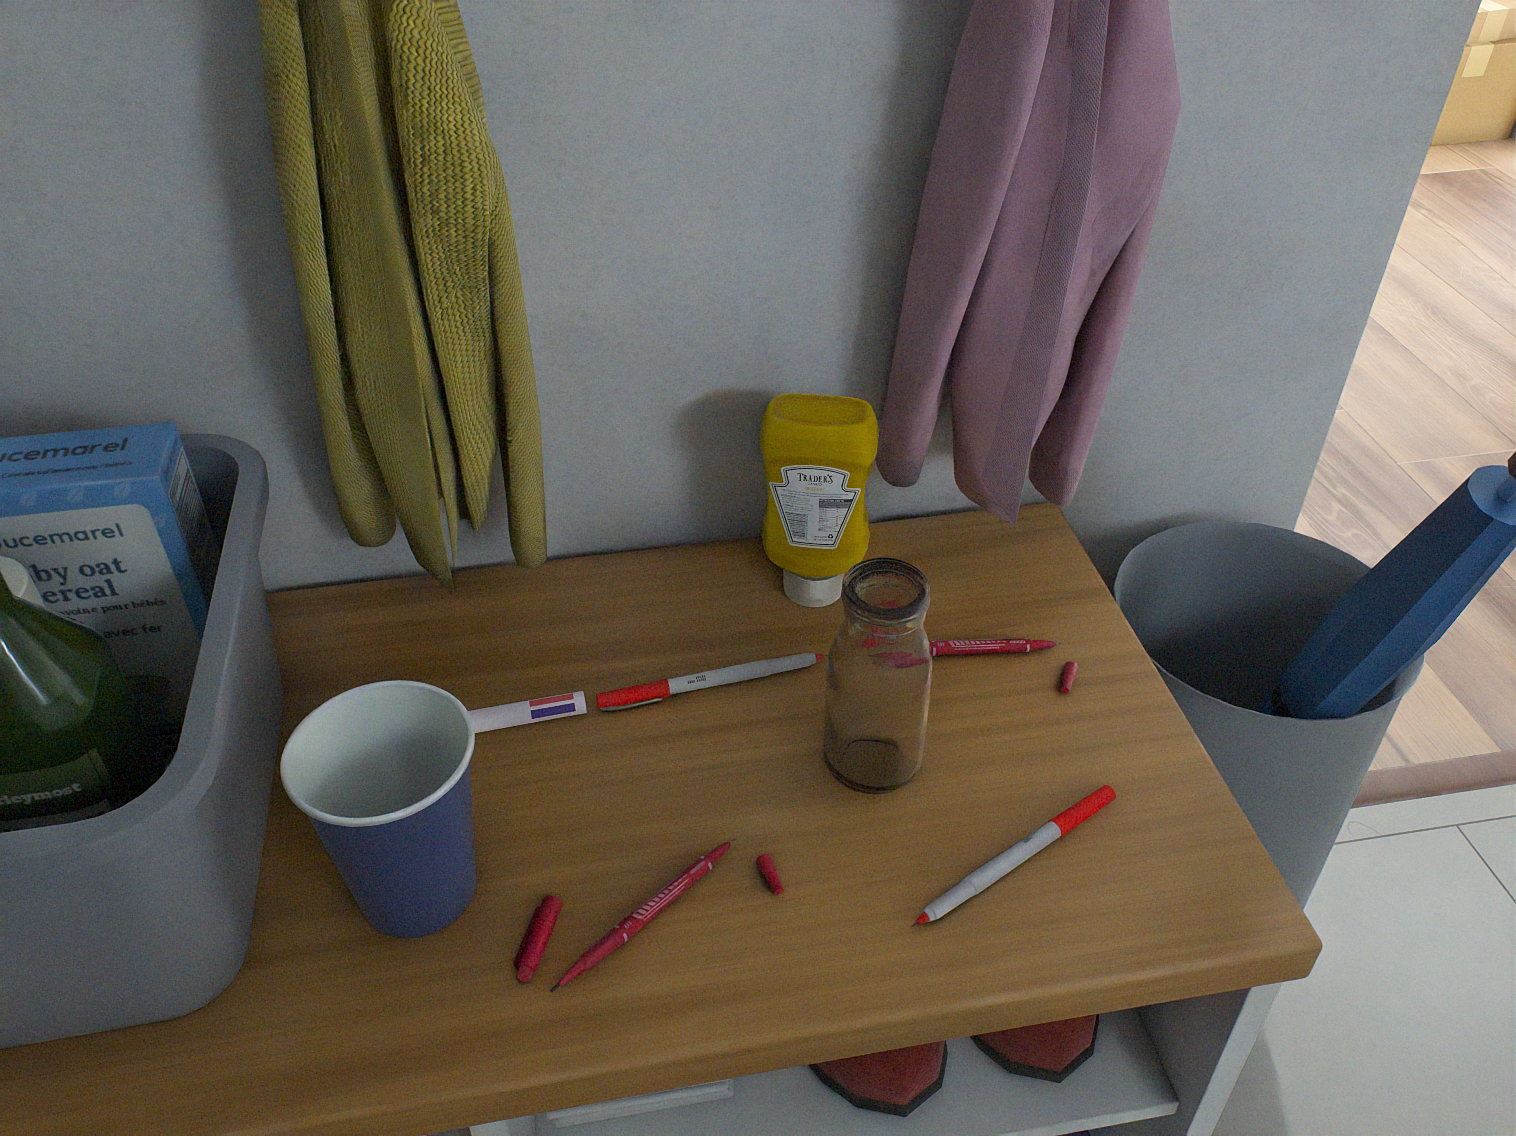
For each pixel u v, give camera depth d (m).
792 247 0.789
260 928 0.660
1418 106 0.809
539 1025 0.618
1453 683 1.467
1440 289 2.193
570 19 0.680
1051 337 0.735
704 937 0.656
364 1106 0.588
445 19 0.633
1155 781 0.736
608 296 0.787
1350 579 0.942
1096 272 0.748
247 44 0.659
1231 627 1.030
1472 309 2.139
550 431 0.842
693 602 0.855
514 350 0.698
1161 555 0.970
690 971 0.641
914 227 0.796
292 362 0.776
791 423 0.762
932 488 0.935
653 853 0.696
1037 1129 0.798
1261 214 0.838
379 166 0.601
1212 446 0.960
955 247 0.721
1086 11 0.632
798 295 0.811
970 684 0.796
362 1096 0.591
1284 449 0.975
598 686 0.794
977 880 0.670
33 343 0.739
